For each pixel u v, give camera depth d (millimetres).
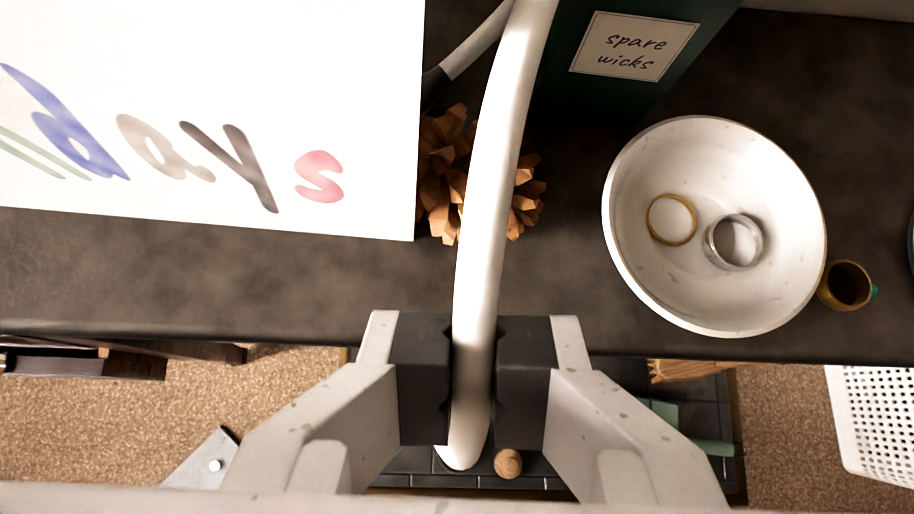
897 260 211
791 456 1173
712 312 188
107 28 88
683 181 203
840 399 1178
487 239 88
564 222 203
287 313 185
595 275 198
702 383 1190
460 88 213
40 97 111
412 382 89
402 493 1079
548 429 91
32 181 160
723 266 193
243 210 174
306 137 121
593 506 56
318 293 188
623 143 213
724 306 190
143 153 135
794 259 192
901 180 220
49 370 645
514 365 87
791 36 233
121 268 184
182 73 99
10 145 136
